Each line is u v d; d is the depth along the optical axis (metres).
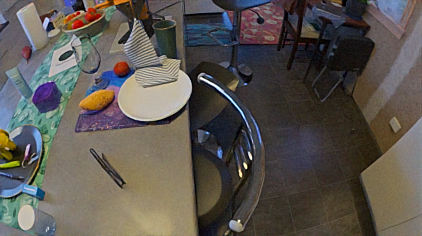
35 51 0.872
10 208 0.394
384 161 1.011
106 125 0.557
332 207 1.227
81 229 0.389
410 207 0.736
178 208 0.428
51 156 0.501
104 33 0.880
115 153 0.508
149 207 0.429
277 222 1.209
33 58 0.829
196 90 1.089
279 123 1.661
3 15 1.330
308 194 1.303
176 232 0.397
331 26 1.976
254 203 0.407
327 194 1.287
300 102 1.790
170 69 0.653
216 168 0.771
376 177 1.082
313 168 1.415
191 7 2.642
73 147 0.519
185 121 0.562
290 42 2.358
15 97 0.662
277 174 1.407
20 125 0.570
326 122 1.654
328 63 1.552
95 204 0.428
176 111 0.552
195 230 0.401
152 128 0.552
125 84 0.622
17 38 1.643
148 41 0.586
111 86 0.650
